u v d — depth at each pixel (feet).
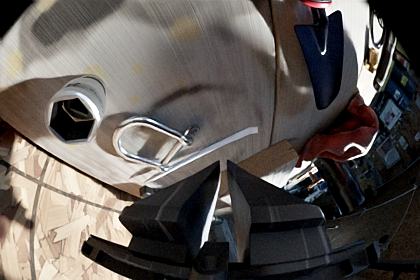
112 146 0.357
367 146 0.386
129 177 0.509
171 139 0.422
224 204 1.278
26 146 0.195
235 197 0.233
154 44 0.177
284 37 0.187
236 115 0.412
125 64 0.191
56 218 0.266
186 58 0.224
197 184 0.211
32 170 0.215
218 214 1.582
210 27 0.168
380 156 6.847
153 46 0.180
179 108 0.335
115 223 0.521
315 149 0.693
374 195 7.694
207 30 0.174
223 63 0.252
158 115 0.333
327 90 0.306
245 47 0.219
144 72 0.223
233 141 0.525
